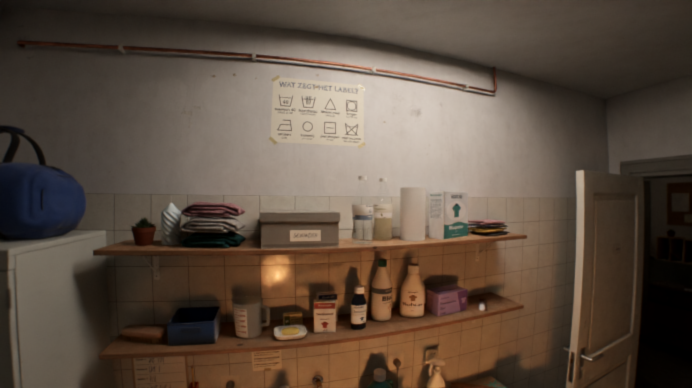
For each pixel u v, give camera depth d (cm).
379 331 105.5
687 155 136.3
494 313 119.3
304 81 121.0
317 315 104.6
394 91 132.8
